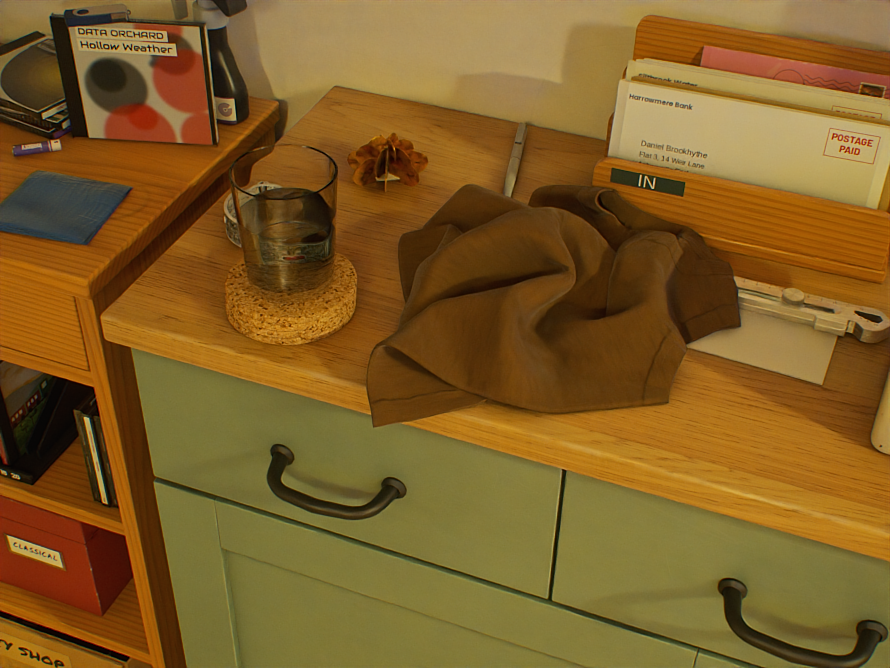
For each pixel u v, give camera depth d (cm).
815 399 86.6
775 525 79.7
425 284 90.3
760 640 82.1
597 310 93.2
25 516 130.0
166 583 128.6
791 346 91.0
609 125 102.5
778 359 89.8
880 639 83.8
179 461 101.2
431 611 100.6
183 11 117.6
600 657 96.0
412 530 95.4
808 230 97.4
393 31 117.6
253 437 95.9
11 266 101.5
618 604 91.6
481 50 115.3
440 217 101.7
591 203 100.2
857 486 79.9
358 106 119.6
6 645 148.3
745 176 98.5
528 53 113.7
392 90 121.6
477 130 116.4
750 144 97.3
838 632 84.8
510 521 90.6
